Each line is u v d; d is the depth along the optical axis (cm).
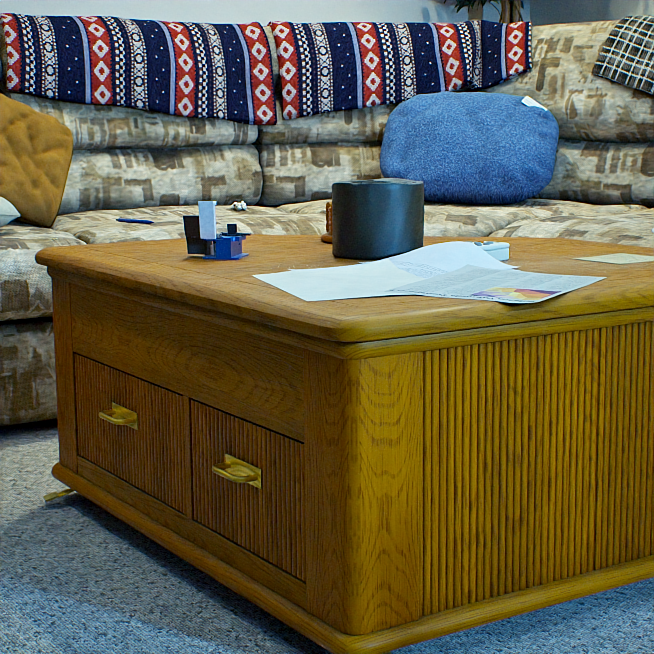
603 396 179.3
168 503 202.9
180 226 310.1
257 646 174.9
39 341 290.1
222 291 177.4
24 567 206.2
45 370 290.9
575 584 178.9
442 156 362.4
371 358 156.4
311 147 381.4
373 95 380.3
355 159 382.2
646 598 190.6
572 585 178.6
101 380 221.0
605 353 178.8
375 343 155.6
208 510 191.2
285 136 379.1
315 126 379.6
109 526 226.2
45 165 322.4
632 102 361.4
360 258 211.4
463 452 167.2
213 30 372.2
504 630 179.4
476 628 180.2
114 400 217.2
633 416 183.1
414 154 366.3
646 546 188.1
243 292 174.7
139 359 206.5
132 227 308.3
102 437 223.0
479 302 163.8
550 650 172.7
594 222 306.6
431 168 363.3
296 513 169.1
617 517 184.1
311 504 165.3
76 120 346.9
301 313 159.2
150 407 204.9
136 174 355.8
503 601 172.4
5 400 286.4
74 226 319.6
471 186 360.2
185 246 235.4
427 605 167.2
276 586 175.3
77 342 228.3
